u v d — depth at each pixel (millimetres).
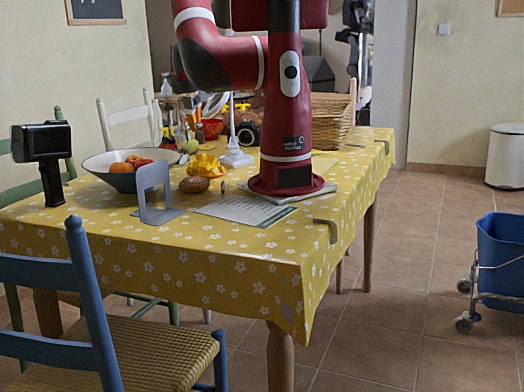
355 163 1554
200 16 1237
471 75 3623
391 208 3232
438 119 3808
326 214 1149
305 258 941
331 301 2179
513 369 1722
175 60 1695
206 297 1010
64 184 1425
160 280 1050
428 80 3747
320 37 7198
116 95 2758
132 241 1051
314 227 1078
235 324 2035
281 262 926
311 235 1038
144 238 1051
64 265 737
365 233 2144
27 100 2196
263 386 1682
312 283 974
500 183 3489
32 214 1211
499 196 3386
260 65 1222
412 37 3738
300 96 1215
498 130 3414
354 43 5775
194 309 2153
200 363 1129
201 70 1194
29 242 1176
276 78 1200
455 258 2532
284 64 1183
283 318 955
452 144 3825
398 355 1814
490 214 2025
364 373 1727
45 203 1265
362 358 1804
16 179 2182
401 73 3849
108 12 2614
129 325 1271
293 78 1190
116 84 2749
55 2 2290
